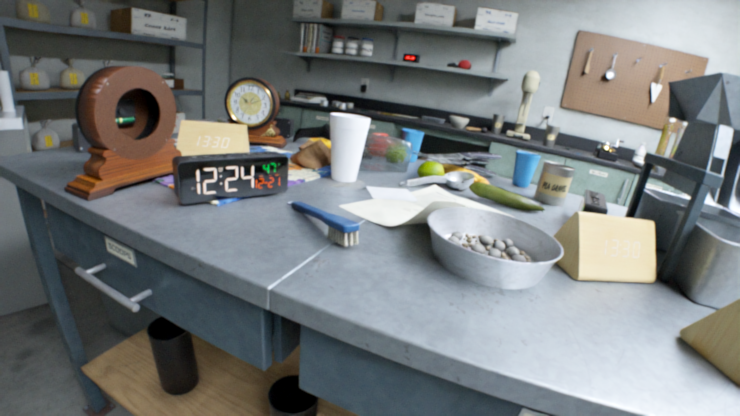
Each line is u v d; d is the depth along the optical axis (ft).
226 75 11.446
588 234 1.466
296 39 10.243
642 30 6.936
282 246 1.387
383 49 9.398
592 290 1.384
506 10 7.950
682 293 1.458
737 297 1.273
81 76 6.256
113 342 3.980
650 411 0.764
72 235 1.721
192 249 1.250
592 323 1.143
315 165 2.617
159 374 2.694
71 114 7.050
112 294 1.428
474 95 8.917
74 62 6.739
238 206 1.729
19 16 4.927
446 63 8.913
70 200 1.488
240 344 1.365
